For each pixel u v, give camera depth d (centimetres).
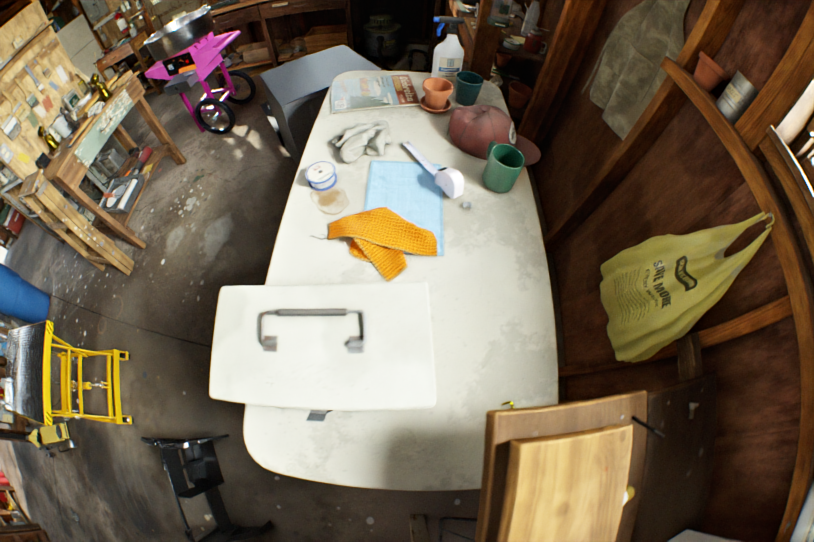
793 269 12.4
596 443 25.2
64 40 94.7
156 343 117.4
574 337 103.3
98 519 58.8
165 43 101.1
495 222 61.4
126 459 86.1
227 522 76.4
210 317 125.1
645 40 44.5
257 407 44.8
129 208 125.3
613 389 72.4
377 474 40.5
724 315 34.3
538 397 45.7
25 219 164.5
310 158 69.5
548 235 119.1
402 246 56.4
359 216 59.5
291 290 40.3
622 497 21.0
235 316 38.4
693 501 18.8
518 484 24.0
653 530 18.7
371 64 119.9
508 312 52.9
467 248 58.6
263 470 95.8
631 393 30.9
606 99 75.0
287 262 57.1
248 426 43.1
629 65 54.3
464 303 53.7
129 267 132.1
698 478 20.9
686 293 37.0
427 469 40.9
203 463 93.4
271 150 172.4
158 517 74.1
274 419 44.1
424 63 222.6
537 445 25.9
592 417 29.8
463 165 68.5
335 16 210.0
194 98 214.5
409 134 73.2
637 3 43.3
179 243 143.1
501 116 62.5
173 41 103.0
